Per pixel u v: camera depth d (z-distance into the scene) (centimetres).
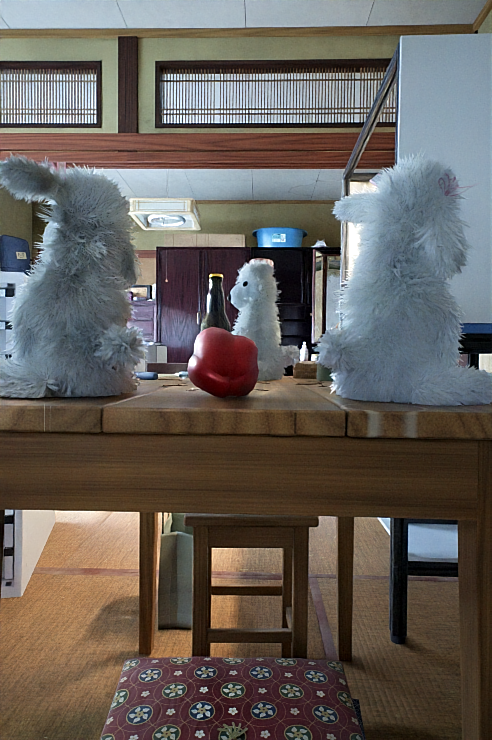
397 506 43.7
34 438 44.7
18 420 41.3
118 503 44.6
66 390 49.0
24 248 471.5
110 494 44.6
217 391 49.1
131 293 502.3
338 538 123.2
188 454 44.3
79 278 49.7
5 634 135.3
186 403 45.1
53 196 51.4
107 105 262.1
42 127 262.8
